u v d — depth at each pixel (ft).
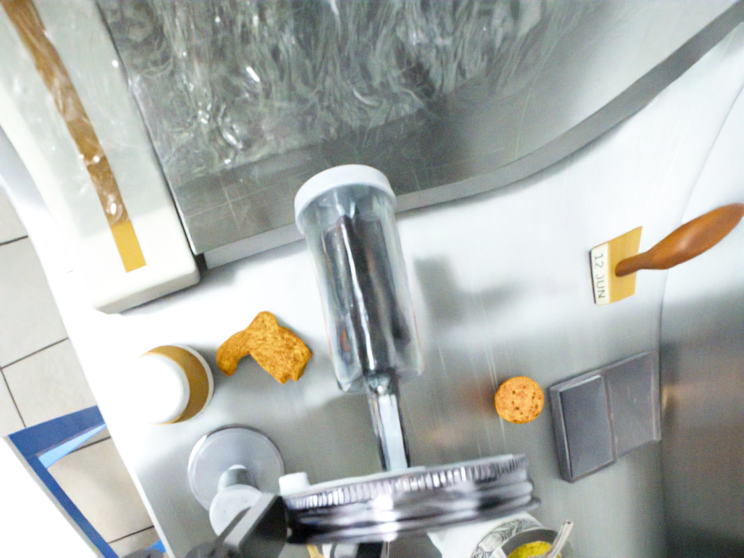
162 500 1.342
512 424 1.445
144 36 0.881
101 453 4.127
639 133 1.263
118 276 0.982
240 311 1.232
